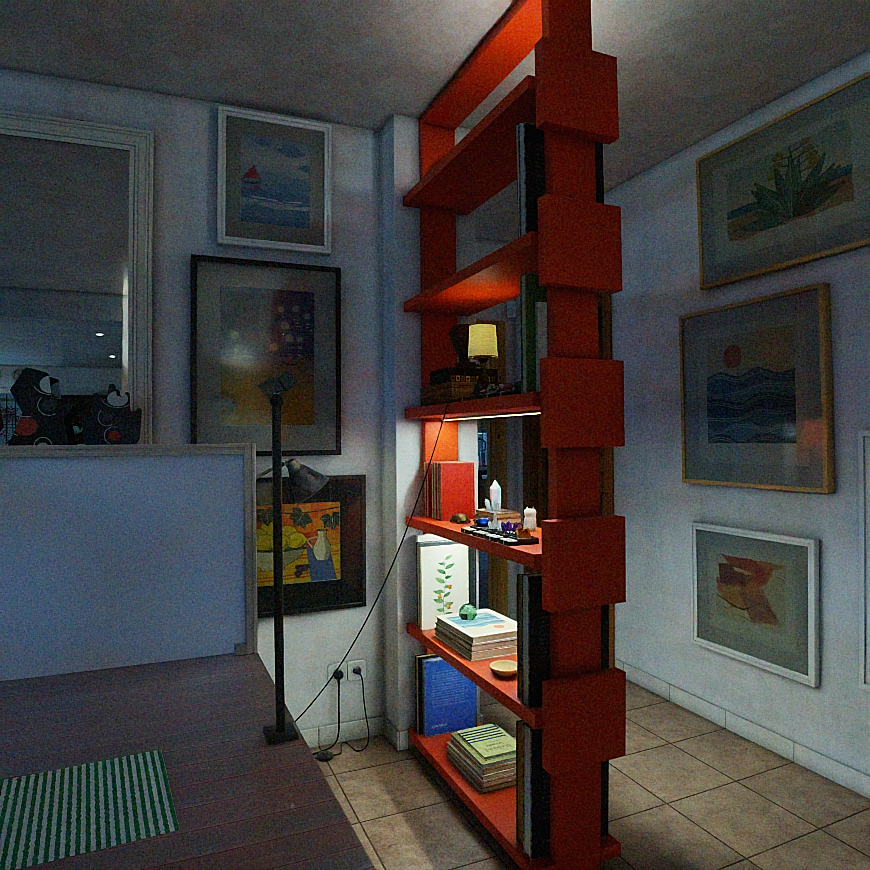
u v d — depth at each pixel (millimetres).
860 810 2107
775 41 2136
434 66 2305
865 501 2170
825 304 2309
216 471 1723
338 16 2016
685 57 2242
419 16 2021
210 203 2524
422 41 2154
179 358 2474
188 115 2493
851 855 1874
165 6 1944
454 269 2707
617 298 3448
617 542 1798
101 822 942
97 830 922
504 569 4372
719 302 2811
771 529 2572
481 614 2465
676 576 3058
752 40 2133
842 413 2293
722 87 2437
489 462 4427
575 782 1790
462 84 2355
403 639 2641
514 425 4436
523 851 1818
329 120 2697
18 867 832
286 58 2241
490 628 2280
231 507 1737
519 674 1860
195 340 2462
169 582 1670
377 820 2127
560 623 1775
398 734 2616
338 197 2729
